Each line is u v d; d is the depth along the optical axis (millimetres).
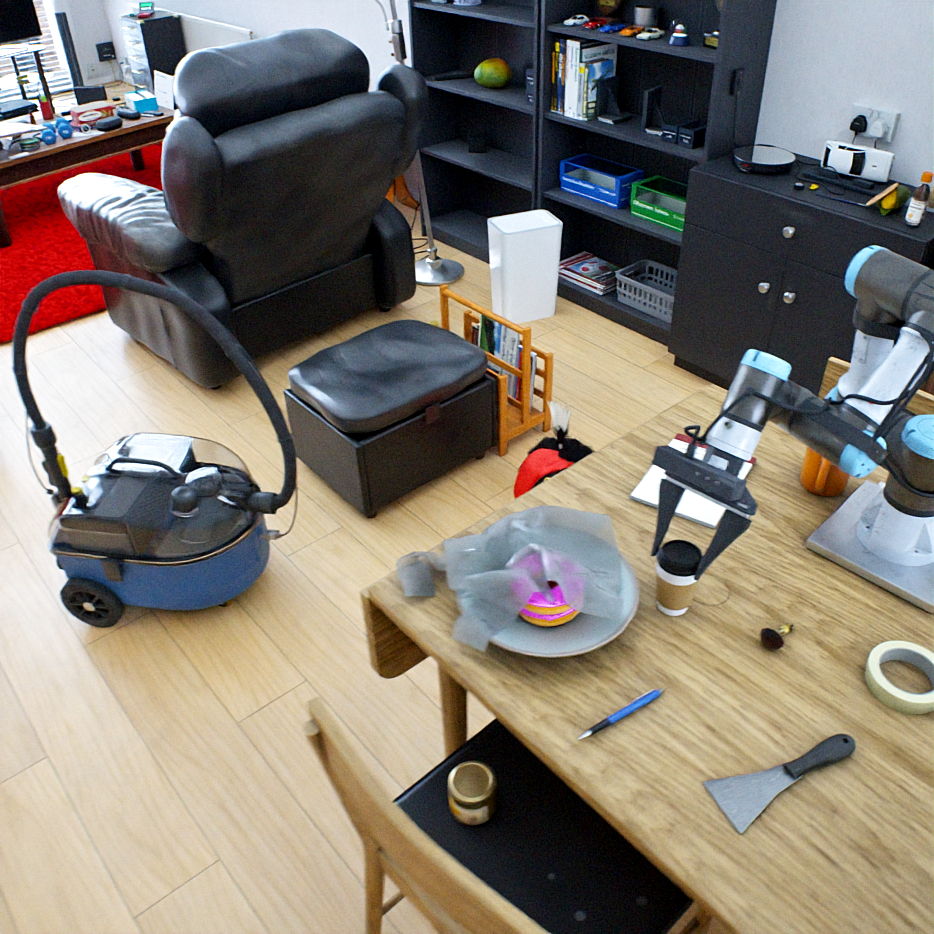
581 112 3162
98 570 2087
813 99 2697
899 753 1022
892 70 2468
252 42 2604
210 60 2499
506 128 3820
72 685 2058
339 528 2503
